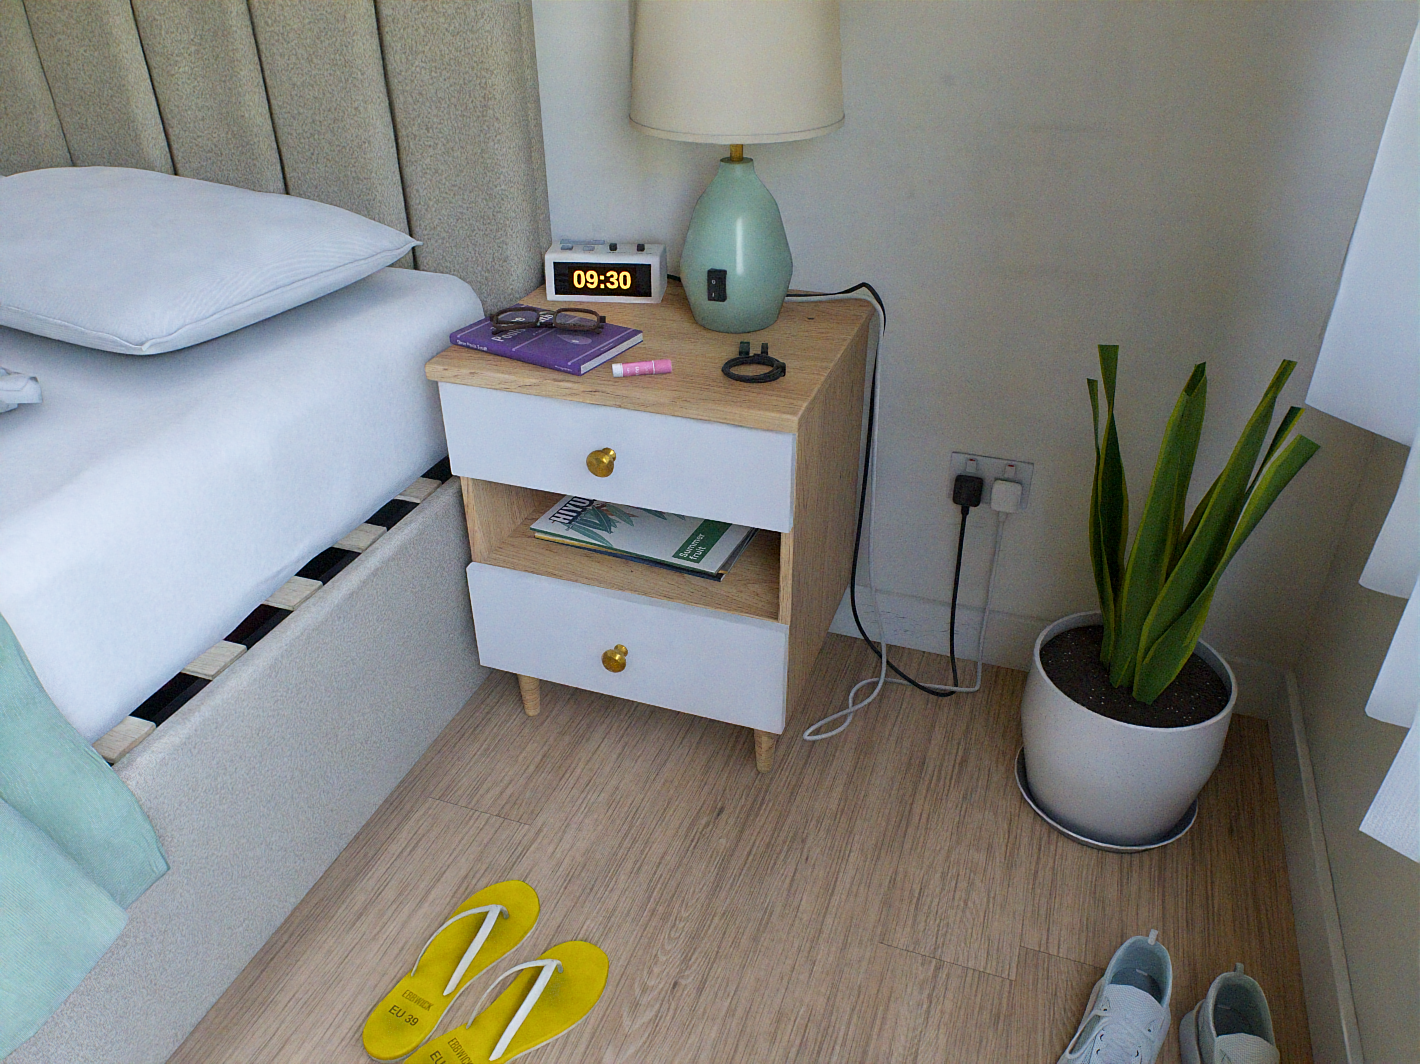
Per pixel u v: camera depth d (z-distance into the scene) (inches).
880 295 57.81
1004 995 46.86
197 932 42.85
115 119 63.72
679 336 52.35
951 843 54.27
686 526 57.80
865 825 55.34
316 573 71.32
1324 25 45.44
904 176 54.30
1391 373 26.25
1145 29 47.67
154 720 42.33
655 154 58.12
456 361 49.79
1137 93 49.01
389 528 54.83
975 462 60.05
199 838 42.01
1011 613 64.91
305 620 46.27
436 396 56.19
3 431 42.04
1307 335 51.67
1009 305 55.75
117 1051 39.78
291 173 61.50
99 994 38.50
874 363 59.87
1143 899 51.23
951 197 54.04
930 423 60.53
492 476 52.13
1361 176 47.69
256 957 48.75
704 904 51.13
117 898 37.13
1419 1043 35.90
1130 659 51.31
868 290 57.89
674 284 59.12
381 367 51.73
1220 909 50.70
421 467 56.47
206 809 42.10
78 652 37.50
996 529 62.44
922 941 49.27
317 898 51.57
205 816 42.11
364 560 50.08
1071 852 53.73
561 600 54.69
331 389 48.68
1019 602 64.35
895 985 47.32
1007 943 49.15
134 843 37.25
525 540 58.01
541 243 60.87
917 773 58.54
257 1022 45.97
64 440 41.56
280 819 46.73
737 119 44.65
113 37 60.84
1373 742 45.48
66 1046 37.47
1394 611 45.76
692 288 51.60
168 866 38.88
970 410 59.34
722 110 44.55
